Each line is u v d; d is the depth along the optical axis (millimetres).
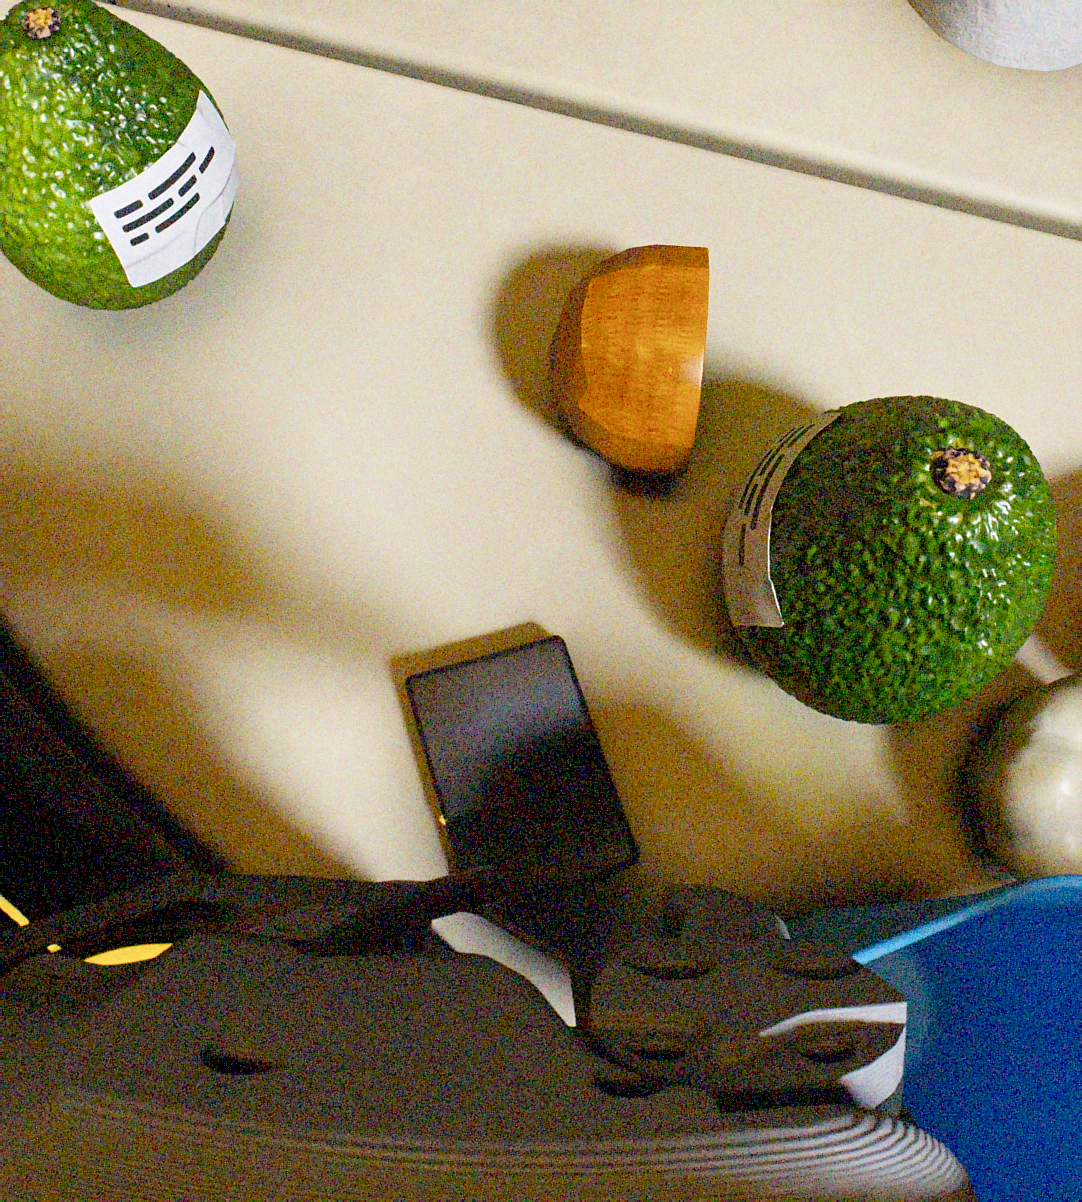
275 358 253
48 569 208
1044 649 224
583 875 175
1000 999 143
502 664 202
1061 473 255
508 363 261
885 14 359
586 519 237
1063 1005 125
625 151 308
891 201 307
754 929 91
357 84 314
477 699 196
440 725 192
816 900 184
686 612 225
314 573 220
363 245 278
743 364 268
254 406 244
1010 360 276
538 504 238
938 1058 154
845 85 335
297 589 217
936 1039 159
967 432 160
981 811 188
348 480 236
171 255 225
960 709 214
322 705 201
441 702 195
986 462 155
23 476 221
